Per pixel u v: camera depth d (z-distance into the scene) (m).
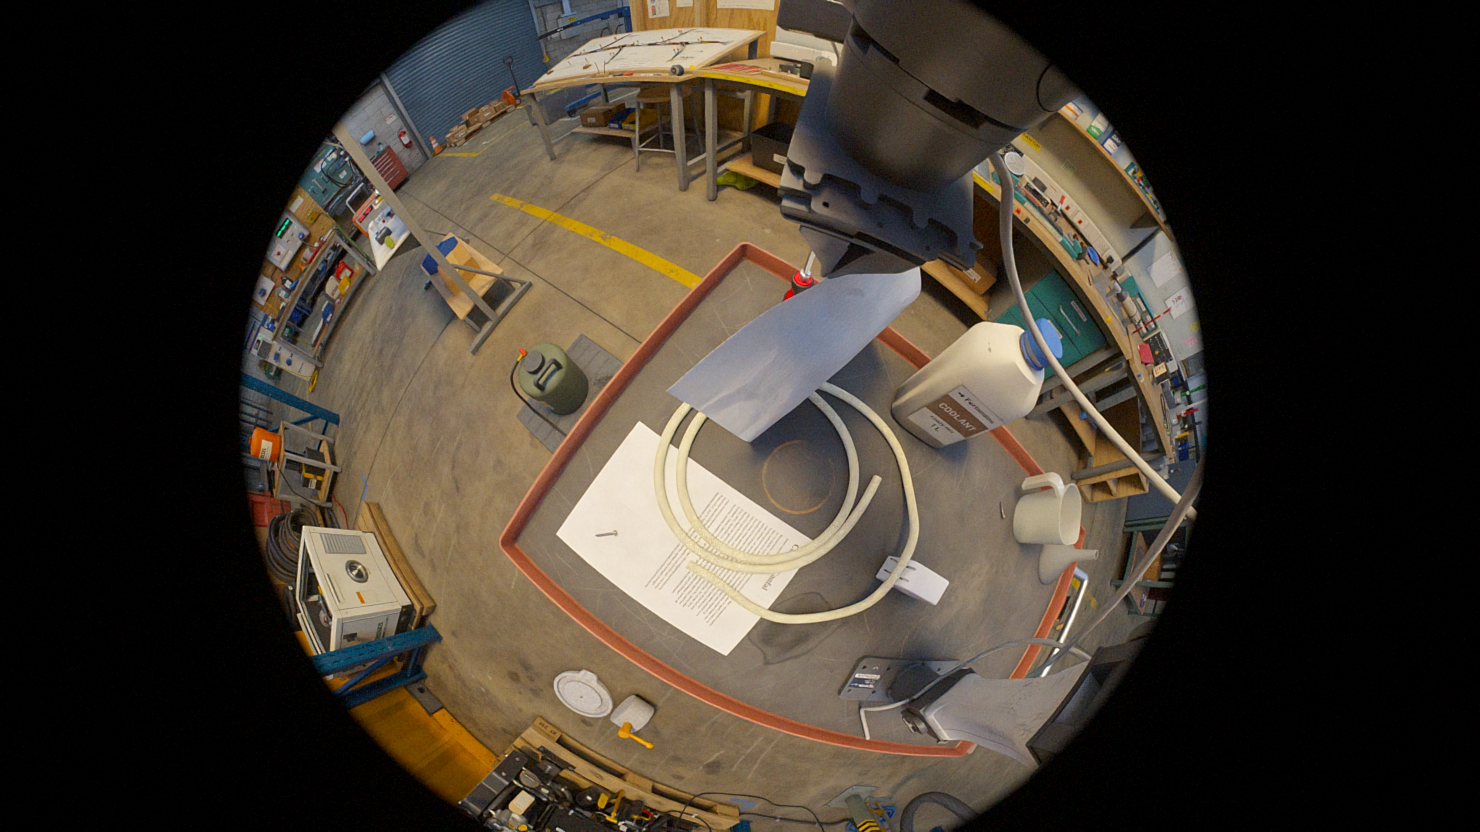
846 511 0.337
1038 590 0.293
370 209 1.161
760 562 0.321
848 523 0.334
